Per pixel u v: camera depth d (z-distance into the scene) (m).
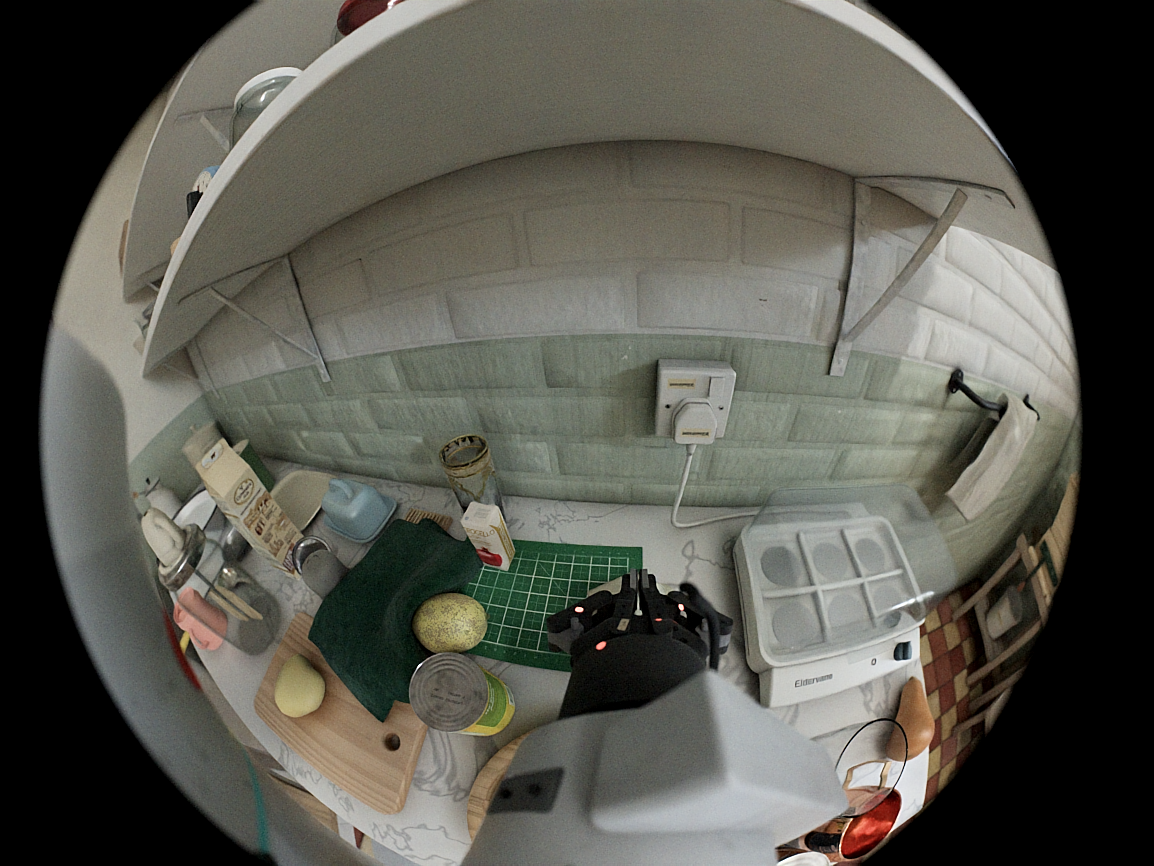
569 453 0.446
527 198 0.262
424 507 0.516
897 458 0.318
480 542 0.360
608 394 0.380
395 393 0.450
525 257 0.301
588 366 0.361
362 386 0.453
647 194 0.239
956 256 0.122
